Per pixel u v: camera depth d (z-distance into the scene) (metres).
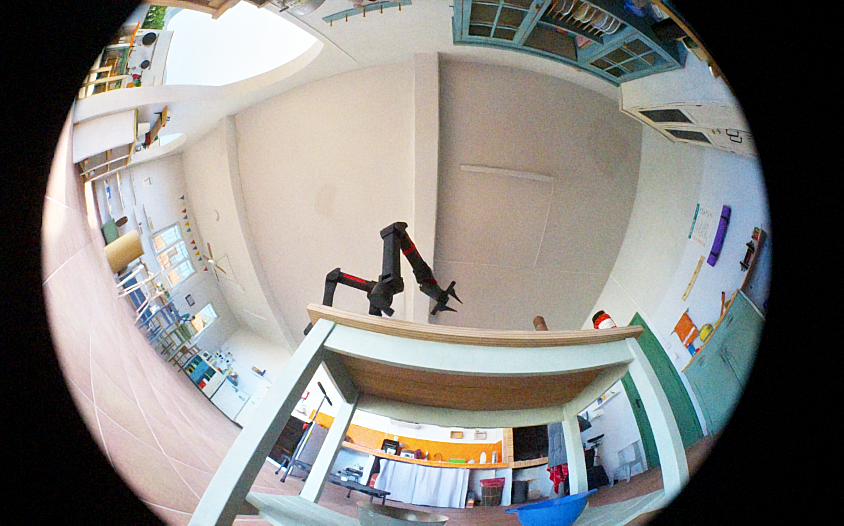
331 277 1.011
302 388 0.407
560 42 0.670
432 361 0.478
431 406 0.766
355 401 0.758
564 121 1.626
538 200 2.150
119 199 1.295
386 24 0.952
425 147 1.976
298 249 3.277
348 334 0.558
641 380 0.259
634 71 0.392
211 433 0.757
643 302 1.433
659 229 1.225
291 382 0.383
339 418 0.669
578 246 2.245
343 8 0.677
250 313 4.820
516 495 1.437
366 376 0.727
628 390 1.196
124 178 1.315
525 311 2.895
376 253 2.970
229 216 3.372
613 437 0.987
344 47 1.264
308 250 3.233
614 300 2.063
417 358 0.488
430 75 1.593
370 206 2.661
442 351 0.506
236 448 0.188
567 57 0.710
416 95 1.728
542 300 2.742
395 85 1.889
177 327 2.031
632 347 0.358
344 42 1.170
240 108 2.101
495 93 1.711
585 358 0.401
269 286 3.989
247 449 0.197
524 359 0.451
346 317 0.573
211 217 3.565
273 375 4.345
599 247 2.153
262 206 3.047
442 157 2.200
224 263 4.196
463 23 0.684
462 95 1.812
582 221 2.089
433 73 1.576
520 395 0.621
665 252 1.120
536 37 0.719
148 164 1.952
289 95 2.091
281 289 3.916
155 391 0.437
